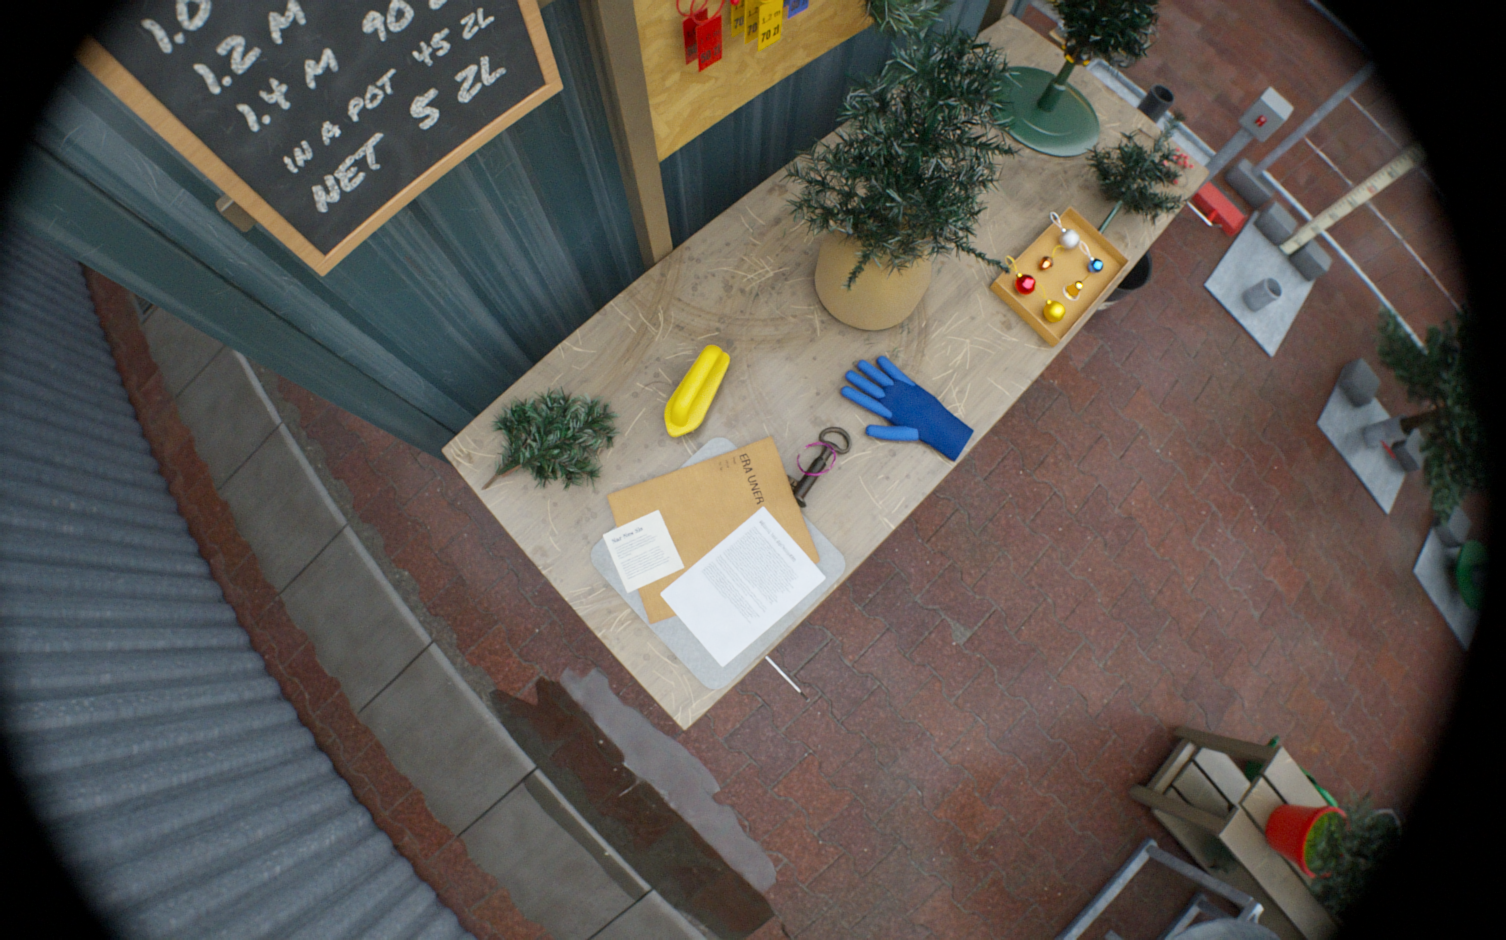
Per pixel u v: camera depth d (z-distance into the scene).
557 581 0.944
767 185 1.094
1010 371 1.007
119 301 2.064
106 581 1.303
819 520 0.958
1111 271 1.046
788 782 1.648
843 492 0.967
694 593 0.928
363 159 0.504
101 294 2.080
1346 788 1.549
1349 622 1.682
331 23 0.378
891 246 0.791
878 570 1.776
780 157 1.541
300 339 0.816
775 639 0.920
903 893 1.564
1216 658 1.681
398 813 1.631
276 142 0.422
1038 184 1.094
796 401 1.001
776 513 0.940
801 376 1.010
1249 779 1.560
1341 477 1.802
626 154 0.786
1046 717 1.667
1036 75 1.149
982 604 1.747
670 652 0.918
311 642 1.748
